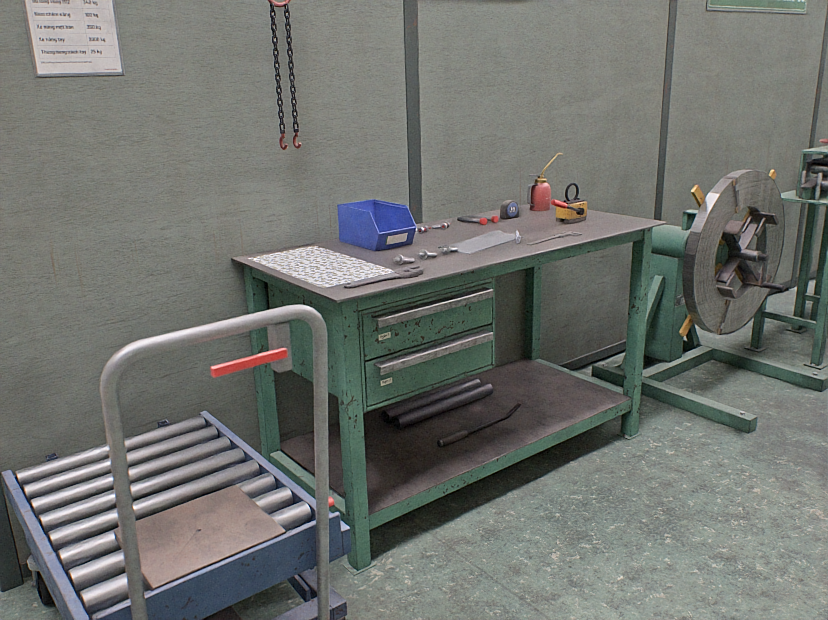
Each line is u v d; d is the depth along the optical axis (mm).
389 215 2520
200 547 1617
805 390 3301
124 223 2123
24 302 2009
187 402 2369
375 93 2536
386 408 2843
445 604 2047
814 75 4332
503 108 2909
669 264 3378
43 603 2073
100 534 1783
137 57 2044
